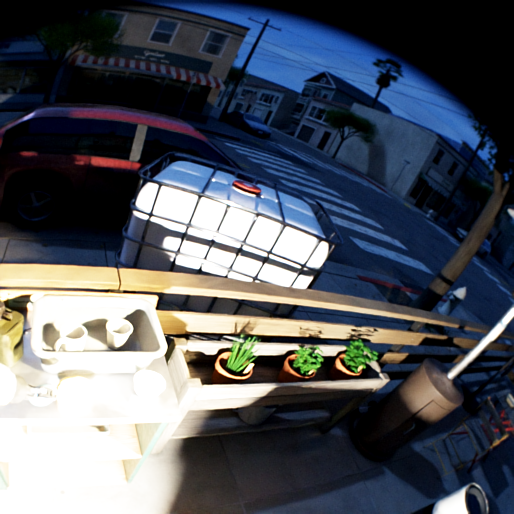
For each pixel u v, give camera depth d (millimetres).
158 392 1086
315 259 1950
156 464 1868
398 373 2762
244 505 1813
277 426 2079
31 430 1321
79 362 1049
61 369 1064
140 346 1259
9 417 934
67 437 1360
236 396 1558
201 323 1673
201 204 1841
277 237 1867
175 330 1675
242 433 2171
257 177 2487
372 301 1942
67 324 1122
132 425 1490
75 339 1184
